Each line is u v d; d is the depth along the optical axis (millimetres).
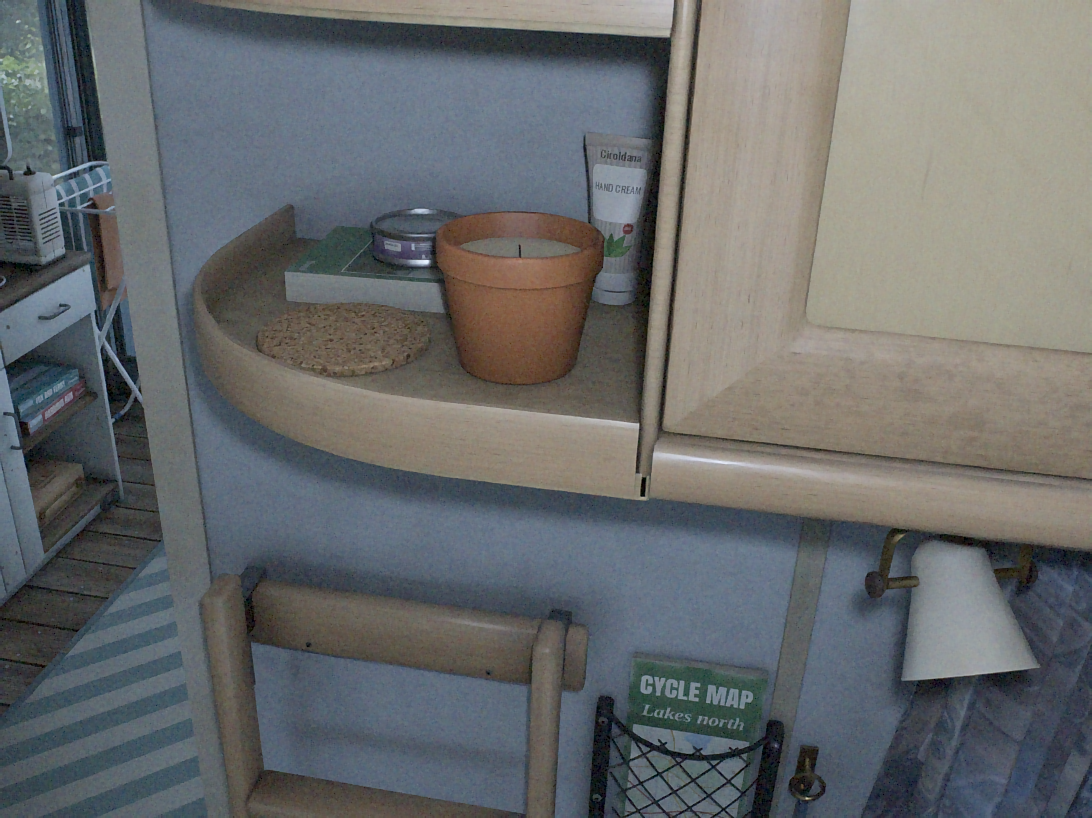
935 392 435
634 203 648
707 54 394
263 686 993
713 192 416
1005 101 389
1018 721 695
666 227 426
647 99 696
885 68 392
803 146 402
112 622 2756
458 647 867
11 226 2770
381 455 499
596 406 539
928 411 439
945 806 762
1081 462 436
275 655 972
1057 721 701
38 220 2762
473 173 740
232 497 902
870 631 844
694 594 859
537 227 592
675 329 445
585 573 869
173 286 820
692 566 848
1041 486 447
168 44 739
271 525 907
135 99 757
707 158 411
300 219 779
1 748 2331
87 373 3116
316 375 502
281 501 894
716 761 918
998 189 403
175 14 729
